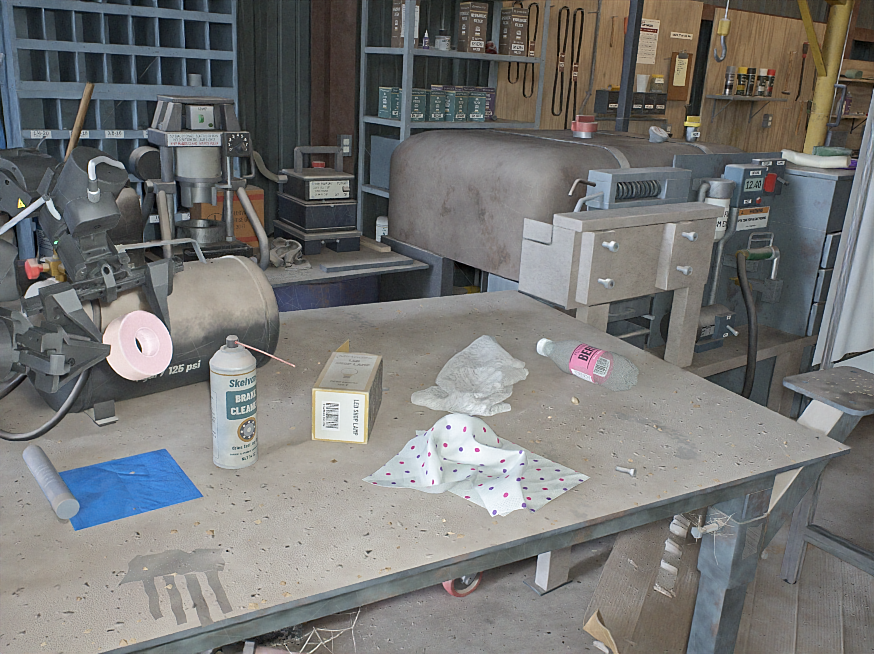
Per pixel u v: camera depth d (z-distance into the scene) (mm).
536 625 2197
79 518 1018
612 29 4994
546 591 2331
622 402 1482
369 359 1372
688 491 1173
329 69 3980
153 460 1173
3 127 3368
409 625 2169
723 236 2478
